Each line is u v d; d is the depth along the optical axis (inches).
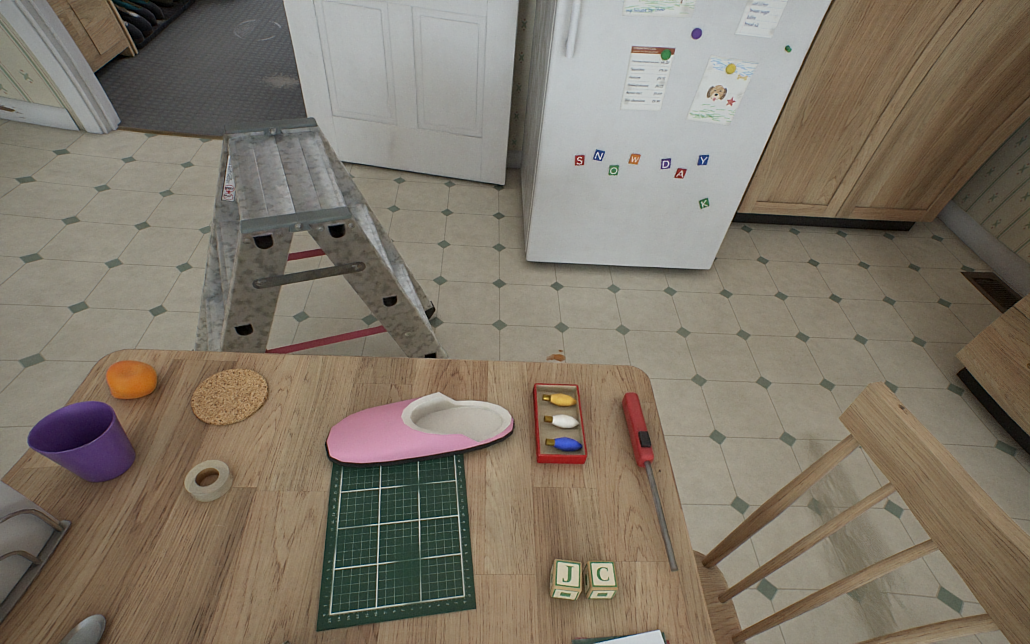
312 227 44.12
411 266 86.99
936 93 85.44
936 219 110.62
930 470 26.60
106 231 85.79
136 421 31.20
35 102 100.60
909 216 100.86
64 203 89.22
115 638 24.38
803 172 93.83
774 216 103.30
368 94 95.42
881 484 67.48
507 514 29.33
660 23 63.70
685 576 27.99
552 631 25.69
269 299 47.29
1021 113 88.67
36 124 102.82
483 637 25.27
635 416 33.03
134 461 29.59
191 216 90.22
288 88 123.77
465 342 76.98
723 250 97.52
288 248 44.60
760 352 80.99
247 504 28.50
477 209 99.34
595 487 30.88
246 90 121.16
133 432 30.73
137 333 72.87
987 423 75.75
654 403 35.34
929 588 59.58
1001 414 75.64
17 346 70.06
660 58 66.41
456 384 34.90
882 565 28.87
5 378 66.93
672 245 86.66
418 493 29.60
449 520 28.74
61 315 73.86
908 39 79.78
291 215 43.72
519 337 78.60
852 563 60.28
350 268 48.05
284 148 51.65
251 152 50.64
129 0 136.40
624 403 34.27
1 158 94.96
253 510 28.31
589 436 33.15
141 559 26.38
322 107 97.87
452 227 94.97
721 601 38.71
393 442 29.73
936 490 26.40
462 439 30.32
